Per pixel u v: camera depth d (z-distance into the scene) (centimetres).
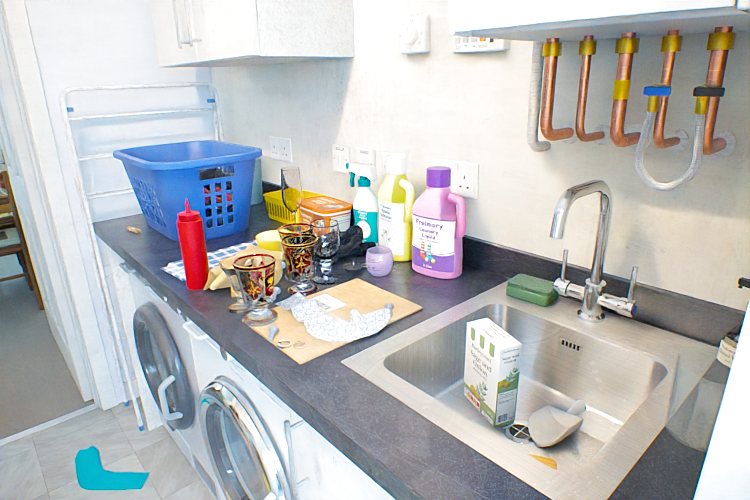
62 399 218.3
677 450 59.0
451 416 66.4
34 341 269.5
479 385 87.1
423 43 114.0
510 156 106.3
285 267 121.8
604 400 86.4
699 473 55.4
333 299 102.4
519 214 108.2
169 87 198.2
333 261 120.7
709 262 81.4
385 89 130.5
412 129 126.6
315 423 69.7
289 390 73.8
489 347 82.2
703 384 71.6
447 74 113.8
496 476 56.2
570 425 82.7
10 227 341.2
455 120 115.3
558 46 81.8
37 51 165.6
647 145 84.2
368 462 60.9
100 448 188.1
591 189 77.2
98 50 178.0
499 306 99.5
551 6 61.9
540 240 105.7
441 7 110.4
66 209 182.4
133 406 213.1
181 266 120.1
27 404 214.9
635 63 82.7
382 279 113.1
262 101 180.9
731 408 31.5
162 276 117.9
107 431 197.5
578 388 89.9
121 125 189.6
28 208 198.2
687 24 61.3
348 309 97.7
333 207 139.6
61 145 177.5
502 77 103.0
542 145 96.3
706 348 80.7
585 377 88.4
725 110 74.5
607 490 53.4
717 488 33.4
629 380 82.1
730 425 31.8
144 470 177.0
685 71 77.3
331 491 81.8
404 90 125.4
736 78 72.4
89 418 205.5
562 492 53.4
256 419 106.9
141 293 168.3
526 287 98.8
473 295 103.6
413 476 56.6
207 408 124.9
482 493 54.0
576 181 96.2
